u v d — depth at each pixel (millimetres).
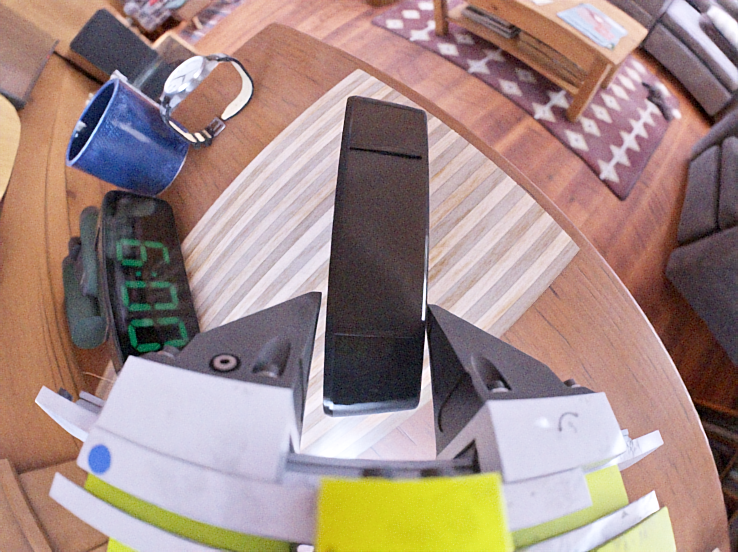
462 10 1002
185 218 224
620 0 701
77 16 441
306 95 211
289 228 198
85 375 248
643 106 918
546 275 160
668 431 125
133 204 180
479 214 173
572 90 894
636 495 123
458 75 1148
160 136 196
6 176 125
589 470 56
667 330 837
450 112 1136
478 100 1116
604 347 148
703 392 730
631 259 913
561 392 68
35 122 340
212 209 216
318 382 182
